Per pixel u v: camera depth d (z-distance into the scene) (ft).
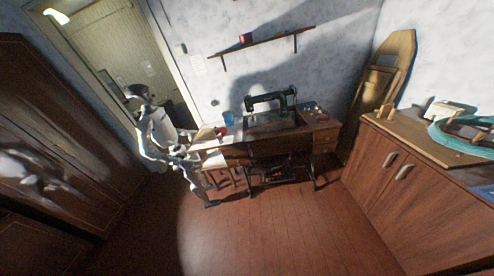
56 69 3.952
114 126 5.204
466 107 1.980
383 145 2.352
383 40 3.069
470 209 1.372
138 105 10.656
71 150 3.933
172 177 6.419
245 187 4.956
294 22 3.188
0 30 3.363
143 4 3.023
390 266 2.530
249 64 3.786
